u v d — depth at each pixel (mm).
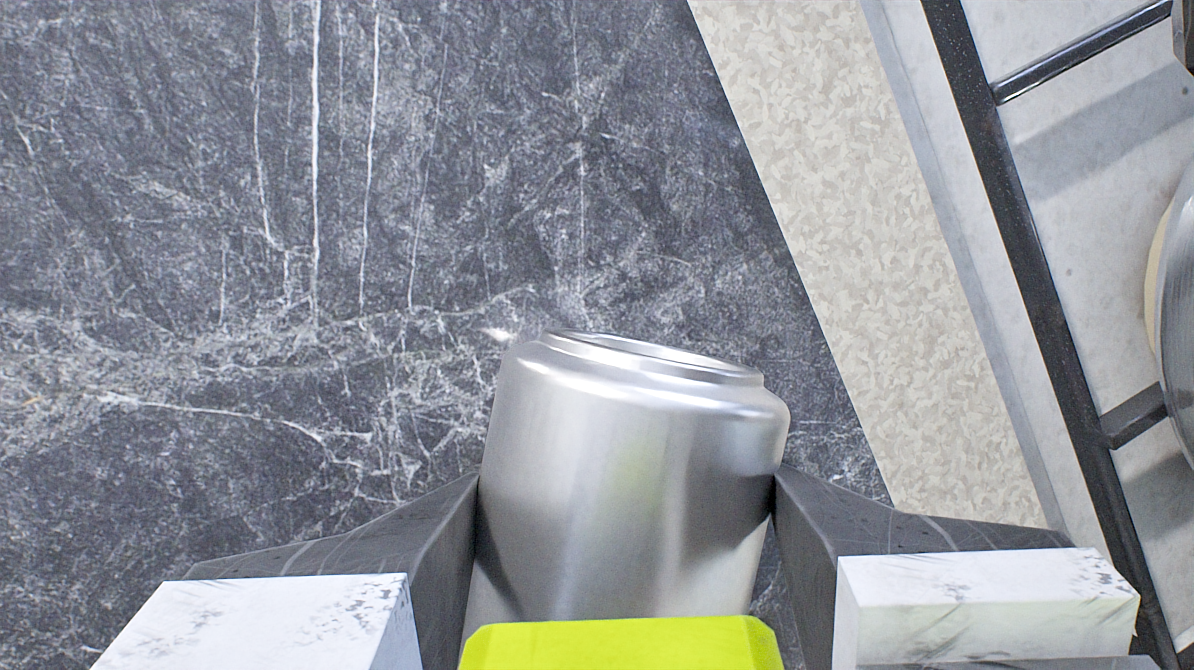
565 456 153
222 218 186
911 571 114
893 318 237
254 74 184
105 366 183
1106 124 315
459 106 197
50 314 179
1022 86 269
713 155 215
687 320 219
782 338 227
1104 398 331
